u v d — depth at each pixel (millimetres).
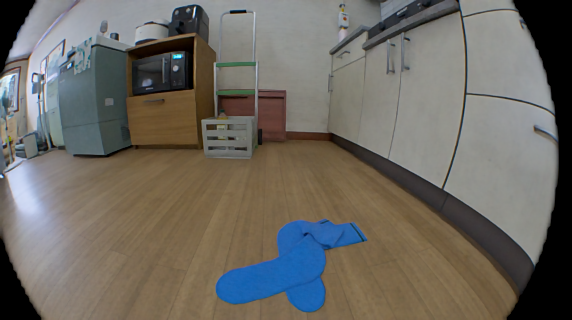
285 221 409
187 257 273
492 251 152
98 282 151
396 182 627
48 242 144
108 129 798
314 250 301
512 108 115
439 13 243
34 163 517
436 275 191
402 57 450
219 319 167
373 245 311
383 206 459
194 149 1057
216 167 758
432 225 336
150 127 955
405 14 407
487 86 179
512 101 111
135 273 205
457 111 293
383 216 410
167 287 200
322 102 1360
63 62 507
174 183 574
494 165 181
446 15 229
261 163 834
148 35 763
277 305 199
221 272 253
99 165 674
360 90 849
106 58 660
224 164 801
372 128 756
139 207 402
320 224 382
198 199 486
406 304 161
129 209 383
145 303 158
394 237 324
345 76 1024
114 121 847
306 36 1168
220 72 1246
